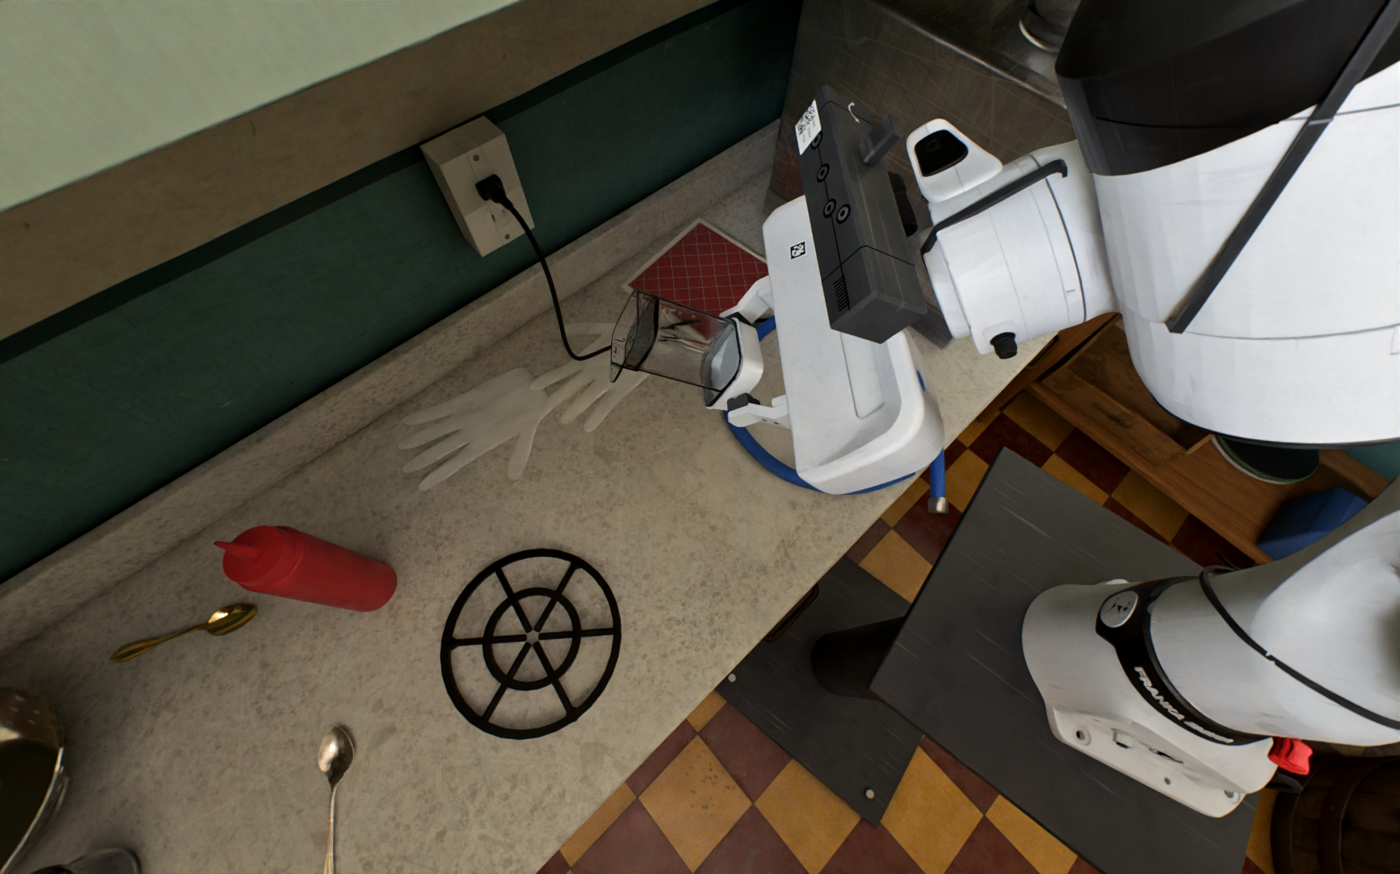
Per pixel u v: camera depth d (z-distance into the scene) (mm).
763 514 595
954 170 260
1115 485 1592
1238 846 461
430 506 588
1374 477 1384
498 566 544
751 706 1293
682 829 1192
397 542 570
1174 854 457
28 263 351
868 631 998
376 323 572
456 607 525
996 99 457
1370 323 131
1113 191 155
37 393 404
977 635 532
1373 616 298
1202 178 129
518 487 601
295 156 412
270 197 420
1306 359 143
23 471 435
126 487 506
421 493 595
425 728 495
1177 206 138
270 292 472
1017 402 1710
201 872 444
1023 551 571
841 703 1302
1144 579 561
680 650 531
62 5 88
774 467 604
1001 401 1552
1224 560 422
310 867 448
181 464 529
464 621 537
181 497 521
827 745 1262
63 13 88
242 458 539
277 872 446
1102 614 452
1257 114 113
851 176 215
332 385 589
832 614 1393
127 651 512
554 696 509
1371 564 289
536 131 543
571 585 555
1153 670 396
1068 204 217
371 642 526
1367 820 1061
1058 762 485
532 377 658
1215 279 140
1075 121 152
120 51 95
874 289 191
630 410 648
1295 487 1365
